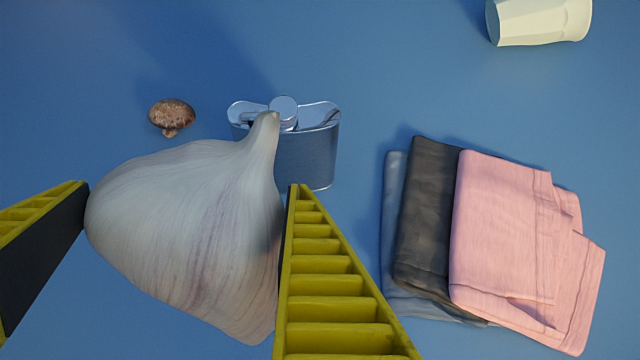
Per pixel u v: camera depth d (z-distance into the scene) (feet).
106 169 1.772
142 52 1.992
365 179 1.762
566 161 1.798
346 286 0.338
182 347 1.521
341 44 2.018
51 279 1.607
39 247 0.423
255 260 0.453
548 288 1.550
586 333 1.525
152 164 0.483
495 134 1.843
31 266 0.411
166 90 1.916
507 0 1.864
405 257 1.537
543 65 1.977
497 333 1.544
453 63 1.980
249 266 0.449
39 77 1.936
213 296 0.451
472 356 1.516
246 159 0.483
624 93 1.923
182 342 1.527
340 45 2.016
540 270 1.570
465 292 1.465
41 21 2.053
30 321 1.552
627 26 2.061
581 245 1.643
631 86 1.936
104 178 0.494
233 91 1.917
